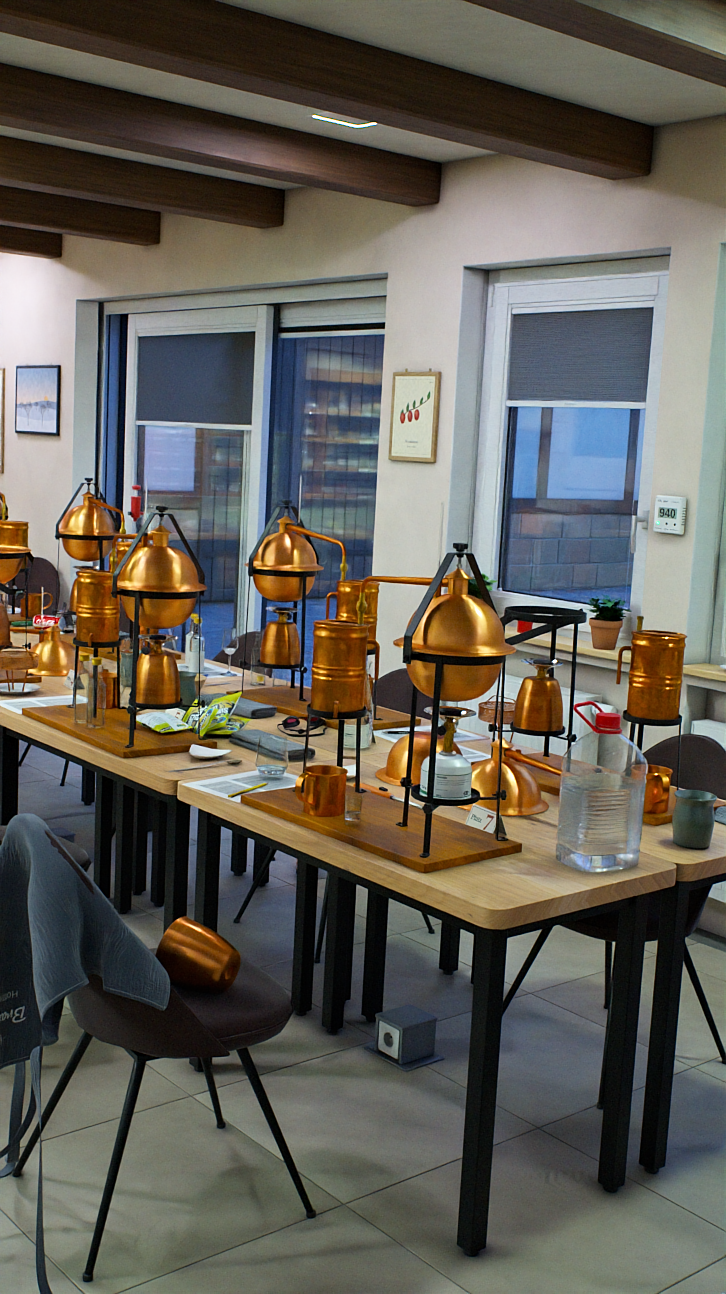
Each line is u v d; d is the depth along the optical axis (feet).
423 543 18.692
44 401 26.575
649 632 11.232
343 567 14.026
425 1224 9.651
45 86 14.507
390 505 19.163
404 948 14.902
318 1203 9.847
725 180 14.767
